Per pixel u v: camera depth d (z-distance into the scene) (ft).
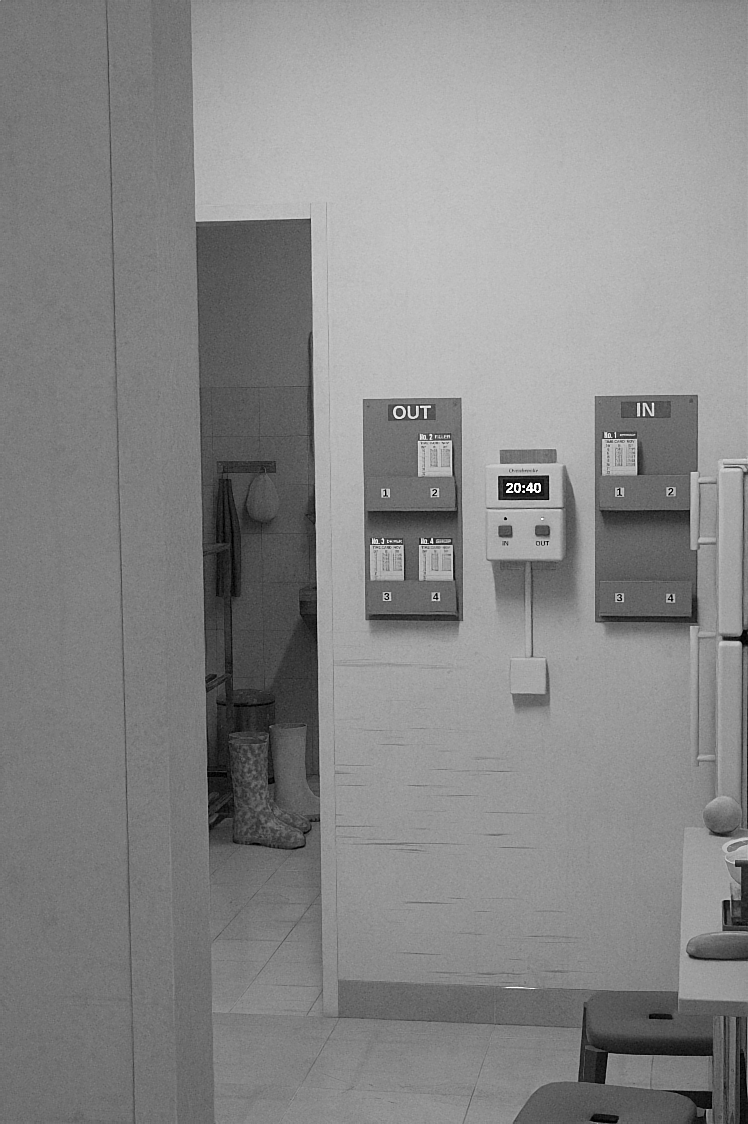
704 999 8.915
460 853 15.739
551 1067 14.788
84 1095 5.567
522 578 15.436
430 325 15.369
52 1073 5.577
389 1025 15.825
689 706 15.306
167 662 5.391
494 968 15.783
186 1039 5.606
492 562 15.466
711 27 14.782
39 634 5.457
